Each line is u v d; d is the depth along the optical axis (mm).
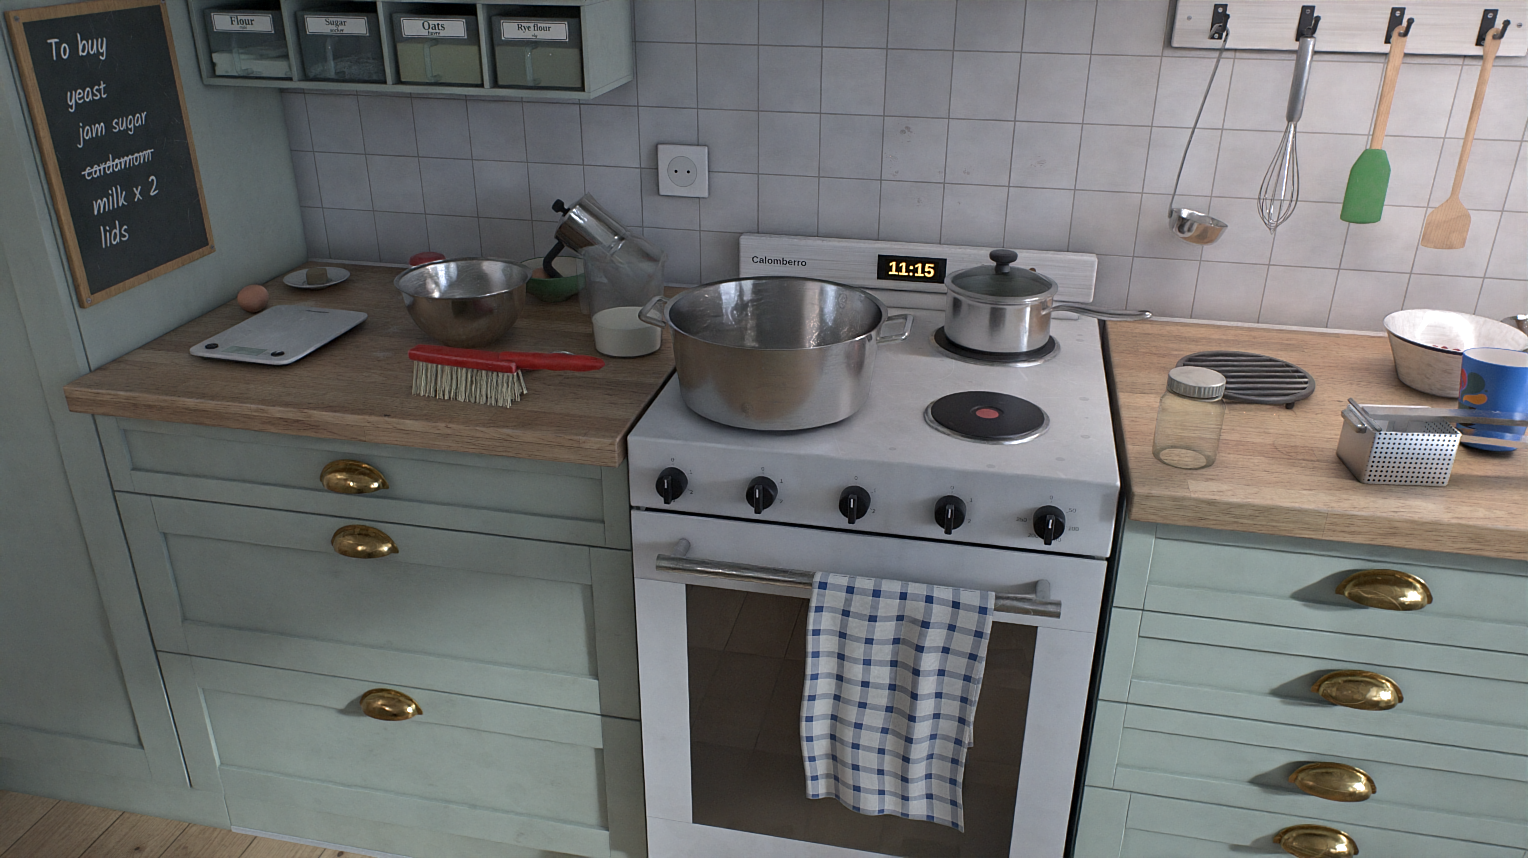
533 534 1577
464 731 1768
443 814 1842
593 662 1658
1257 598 1389
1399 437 1310
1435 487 1331
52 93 1522
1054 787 1527
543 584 1619
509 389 1526
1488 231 1694
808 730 1501
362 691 1768
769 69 1817
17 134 1490
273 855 2016
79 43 1558
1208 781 1511
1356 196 1655
